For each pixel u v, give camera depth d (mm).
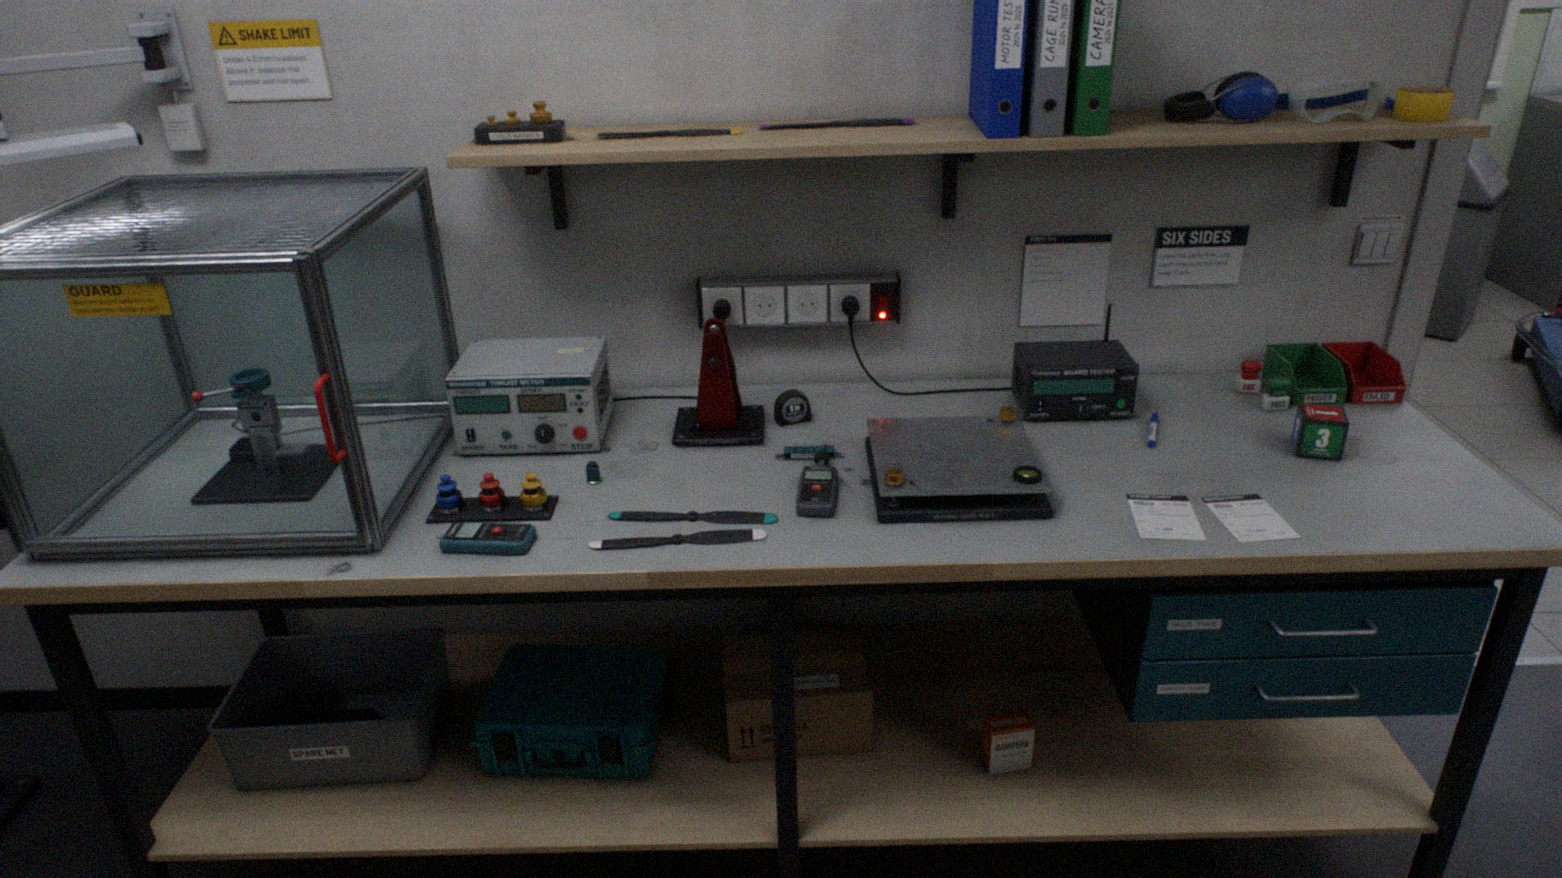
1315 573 1786
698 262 2286
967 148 1919
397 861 2338
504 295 2318
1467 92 2121
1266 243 2268
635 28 2079
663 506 1924
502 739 2157
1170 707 1902
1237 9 2064
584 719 2172
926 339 2363
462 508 1919
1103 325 2349
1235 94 1948
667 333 2357
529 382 2044
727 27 2078
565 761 2189
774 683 1879
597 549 1800
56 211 1877
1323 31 2082
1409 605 1806
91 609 1816
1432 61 2107
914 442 1984
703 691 2448
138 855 2062
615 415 2277
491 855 2345
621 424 2236
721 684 2468
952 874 2264
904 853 2317
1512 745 2554
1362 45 2094
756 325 2295
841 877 2265
